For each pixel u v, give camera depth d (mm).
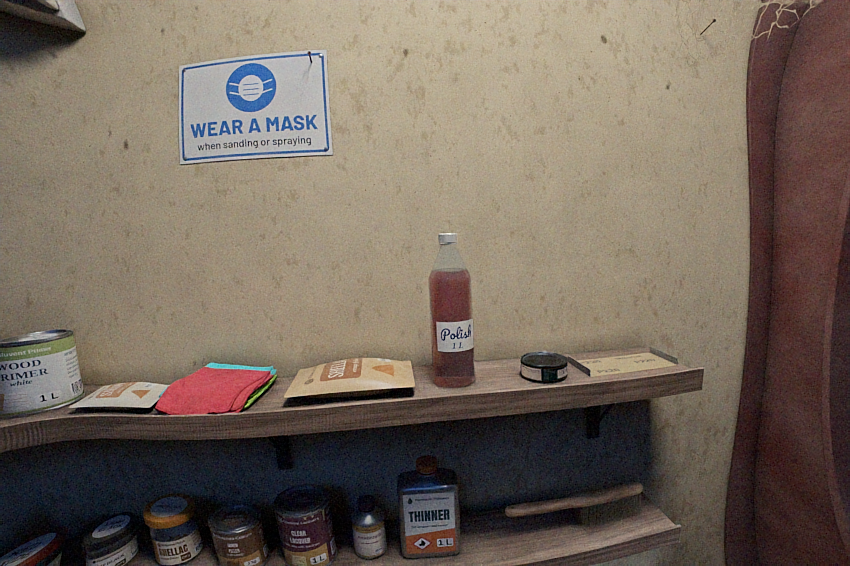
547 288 929
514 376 823
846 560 919
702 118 918
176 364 874
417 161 871
